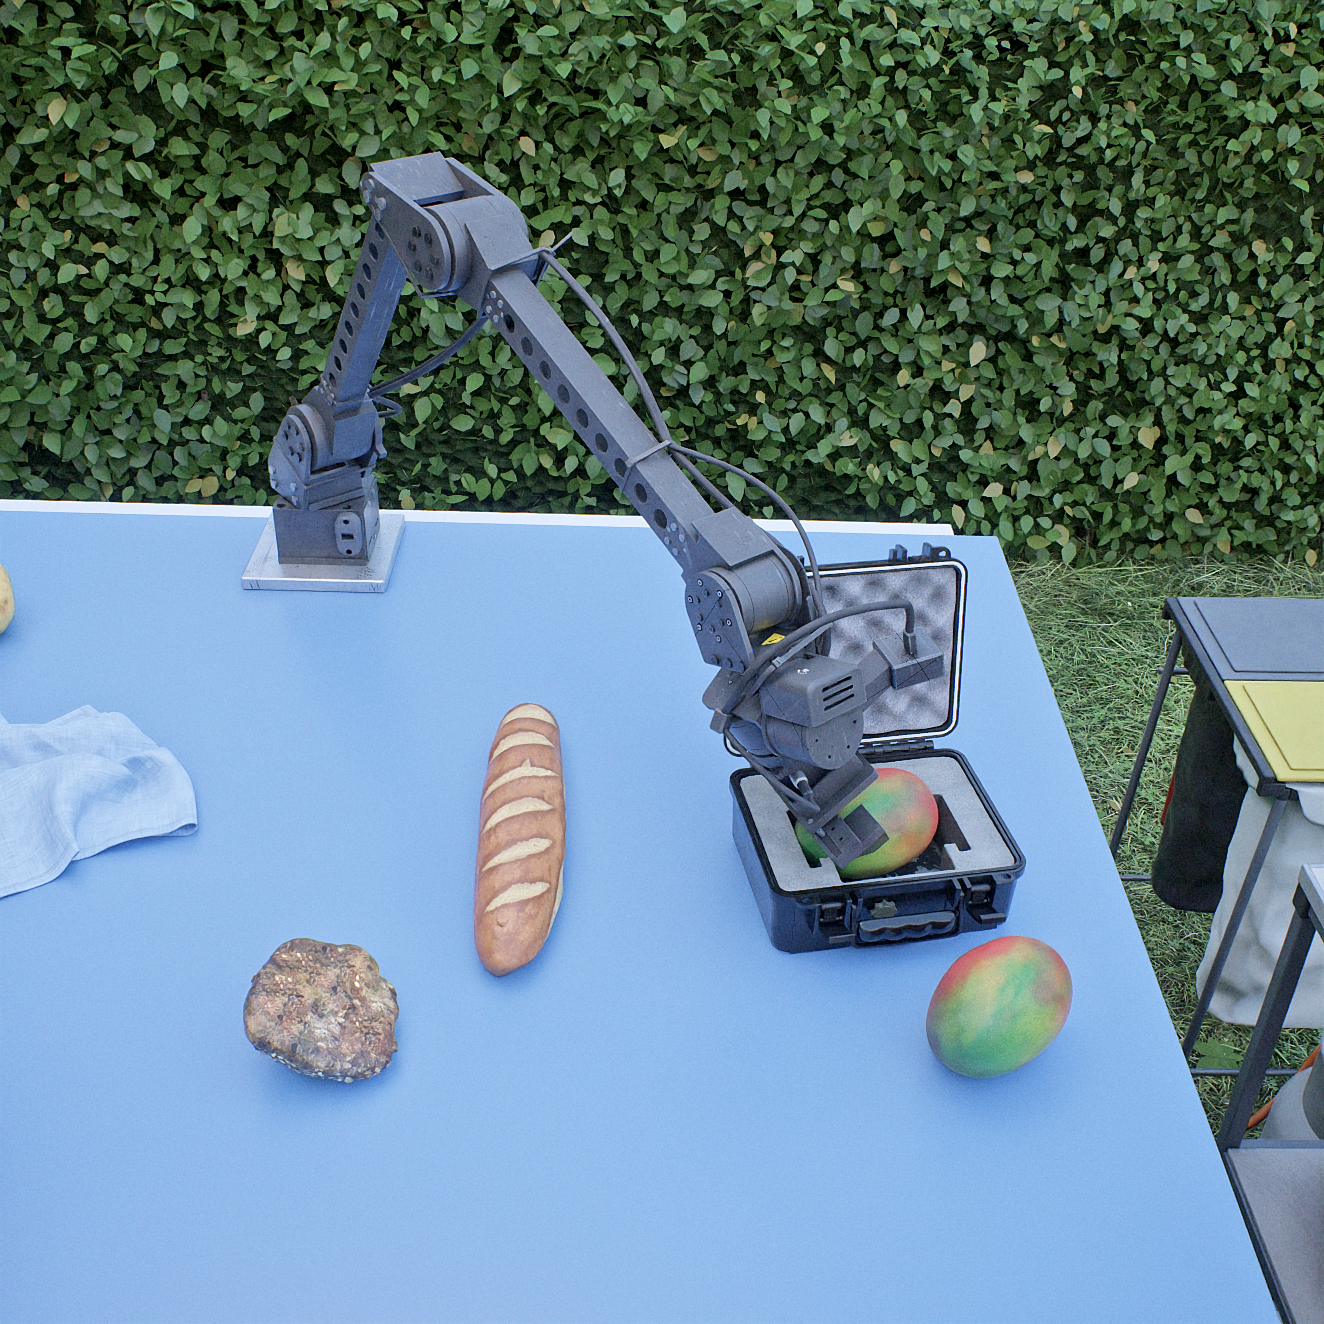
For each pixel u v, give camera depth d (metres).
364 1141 1.058
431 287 1.264
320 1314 0.949
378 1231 0.999
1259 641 2.081
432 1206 1.016
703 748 1.443
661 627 1.617
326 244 3.002
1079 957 1.226
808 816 1.182
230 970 1.188
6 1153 1.041
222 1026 1.141
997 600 1.682
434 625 1.607
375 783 1.385
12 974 1.178
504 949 1.171
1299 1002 2.088
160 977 1.180
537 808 1.291
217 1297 0.956
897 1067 1.126
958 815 1.271
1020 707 1.513
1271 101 2.956
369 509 1.674
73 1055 1.114
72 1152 1.043
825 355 3.187
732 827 1.325
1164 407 3.234
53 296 3.115
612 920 1.247
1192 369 3.211
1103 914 1.269
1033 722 1.493
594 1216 1.013
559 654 1.568
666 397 3.247
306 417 1.564
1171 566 3.503
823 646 1.145
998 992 1.069
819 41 2.845
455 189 1.309
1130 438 3.285
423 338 3.172
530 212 3.033
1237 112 2.825
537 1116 1.080
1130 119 2.935
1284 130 2.942
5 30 2.849
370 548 1.686
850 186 2.970
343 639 1.580
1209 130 2.971
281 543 1.662
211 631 1.586
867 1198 1.031
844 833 1.173
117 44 2.830
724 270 3.083
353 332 1.452
